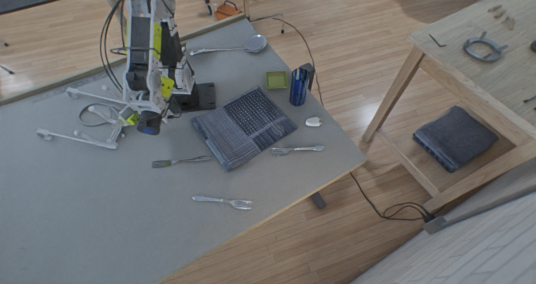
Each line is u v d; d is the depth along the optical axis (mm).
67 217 826
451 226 1166
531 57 1163
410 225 1695
